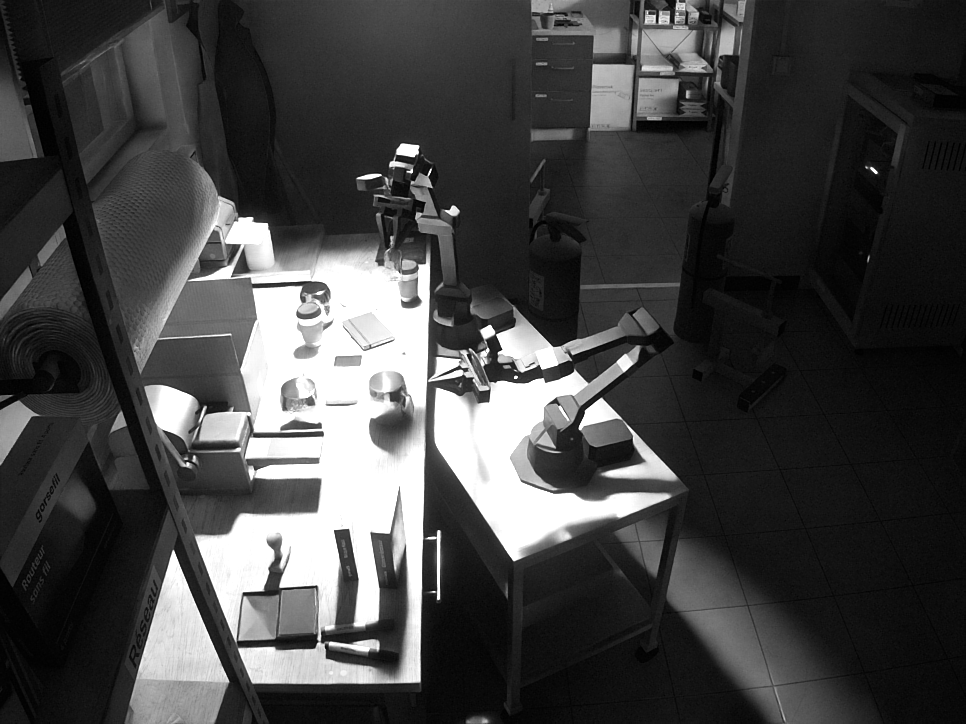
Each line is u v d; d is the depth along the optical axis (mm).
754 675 2220
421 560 1489
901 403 3221
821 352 3526
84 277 753
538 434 1908
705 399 3267
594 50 5768
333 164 3416
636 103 5659
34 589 674
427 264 2389
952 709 2062
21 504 677
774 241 3809
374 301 2225
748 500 2801
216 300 1856
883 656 2236
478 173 3476
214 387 1731
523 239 3676
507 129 3364
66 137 653
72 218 715
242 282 1837
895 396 3260
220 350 1666
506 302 2433
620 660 2286
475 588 2246
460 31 3108
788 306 3841
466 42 3136
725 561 2579
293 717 1593
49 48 1394
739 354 3519
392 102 3269
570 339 3226
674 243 4362
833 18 3166
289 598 1396
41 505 697
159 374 1700
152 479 915
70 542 748
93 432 1651
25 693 654
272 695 1688
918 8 3129
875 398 3252
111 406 994
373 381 1810
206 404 1706
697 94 5686
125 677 732
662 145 5563
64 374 933
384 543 1361
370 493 1631
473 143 3394
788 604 2423
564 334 3192
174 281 1137
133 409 853
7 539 641
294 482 1656
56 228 644
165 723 1102
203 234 1281
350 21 3058
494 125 3351
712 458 2982
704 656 2284
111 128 2071
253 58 2595
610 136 5697
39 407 990
